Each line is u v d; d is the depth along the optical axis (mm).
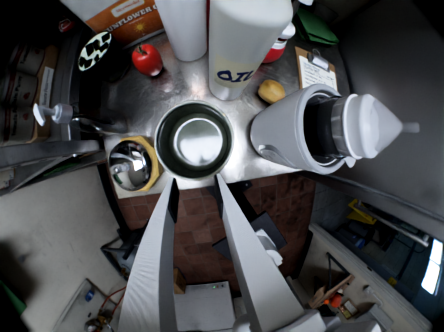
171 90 197
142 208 1112
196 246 1332
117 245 873
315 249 1413
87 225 588
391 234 1075
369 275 528
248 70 116
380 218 242
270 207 1348
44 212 232
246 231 61
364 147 61
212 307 1119
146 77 178
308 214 1509
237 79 135
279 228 1466
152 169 198
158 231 55
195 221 1243
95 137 381
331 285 792
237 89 171
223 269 1518
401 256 723
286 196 1354
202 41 145
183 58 174
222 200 80
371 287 447
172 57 176
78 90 105
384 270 617
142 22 97
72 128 113
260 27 50
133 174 173
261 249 53
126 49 143
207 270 1477
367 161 274
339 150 87
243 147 250
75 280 277
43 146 56
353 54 183
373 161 251
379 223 1539
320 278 1214
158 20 110
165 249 53
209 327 837
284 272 1834
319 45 203
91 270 458
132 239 922
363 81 202
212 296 1290
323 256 1234
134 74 169
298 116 98
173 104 206
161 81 188
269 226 379
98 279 478
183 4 58
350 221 1840
